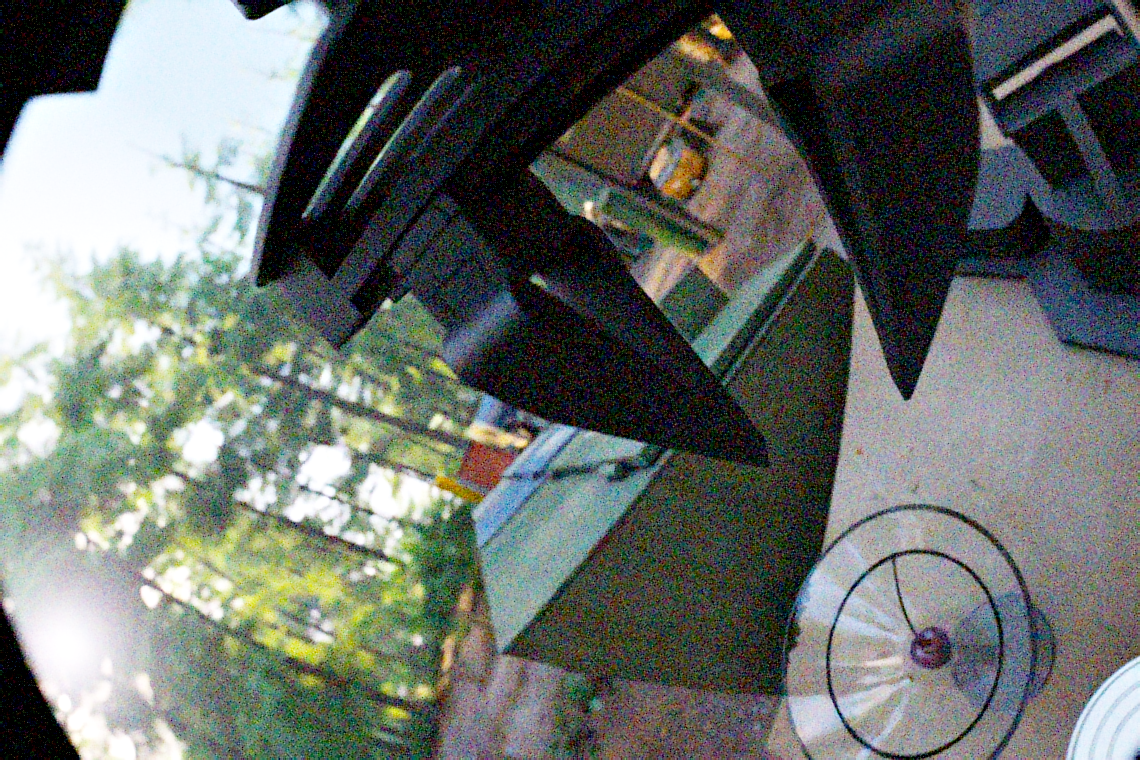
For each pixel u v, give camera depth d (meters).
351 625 9.265
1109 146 0.127
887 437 0.352
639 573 0.434
